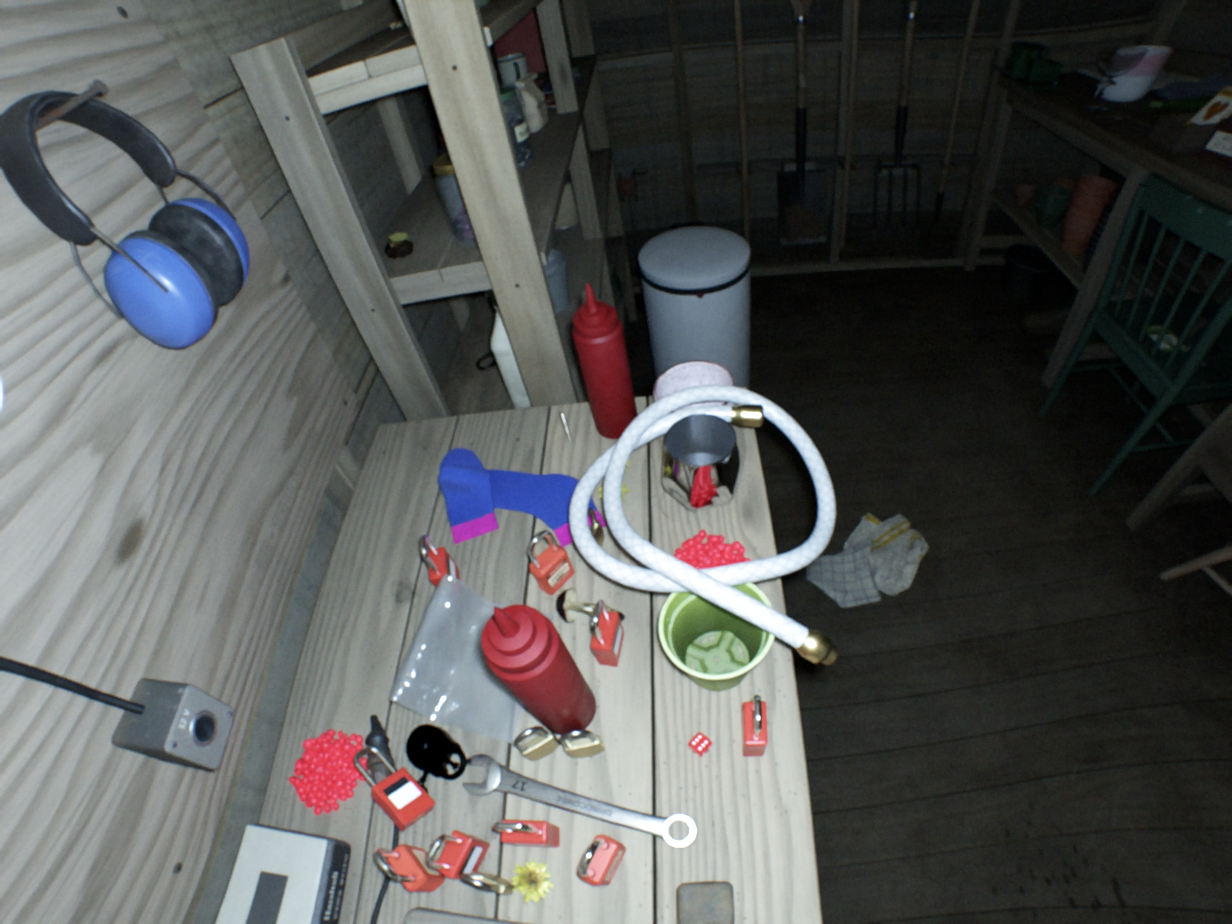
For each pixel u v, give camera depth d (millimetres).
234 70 543
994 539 1473
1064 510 1485
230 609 476
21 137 280
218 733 373
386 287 728
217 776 417
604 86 1894
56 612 306
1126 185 1271
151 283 344
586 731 445
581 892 404
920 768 1131
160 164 373
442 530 675
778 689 498
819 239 2139
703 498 596
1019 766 1080
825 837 1076
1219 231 963
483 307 1244
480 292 1290
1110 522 1426
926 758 1143
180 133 425
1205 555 1176
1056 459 1605
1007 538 1467
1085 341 1473
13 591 284
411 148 961
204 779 402
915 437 1756
